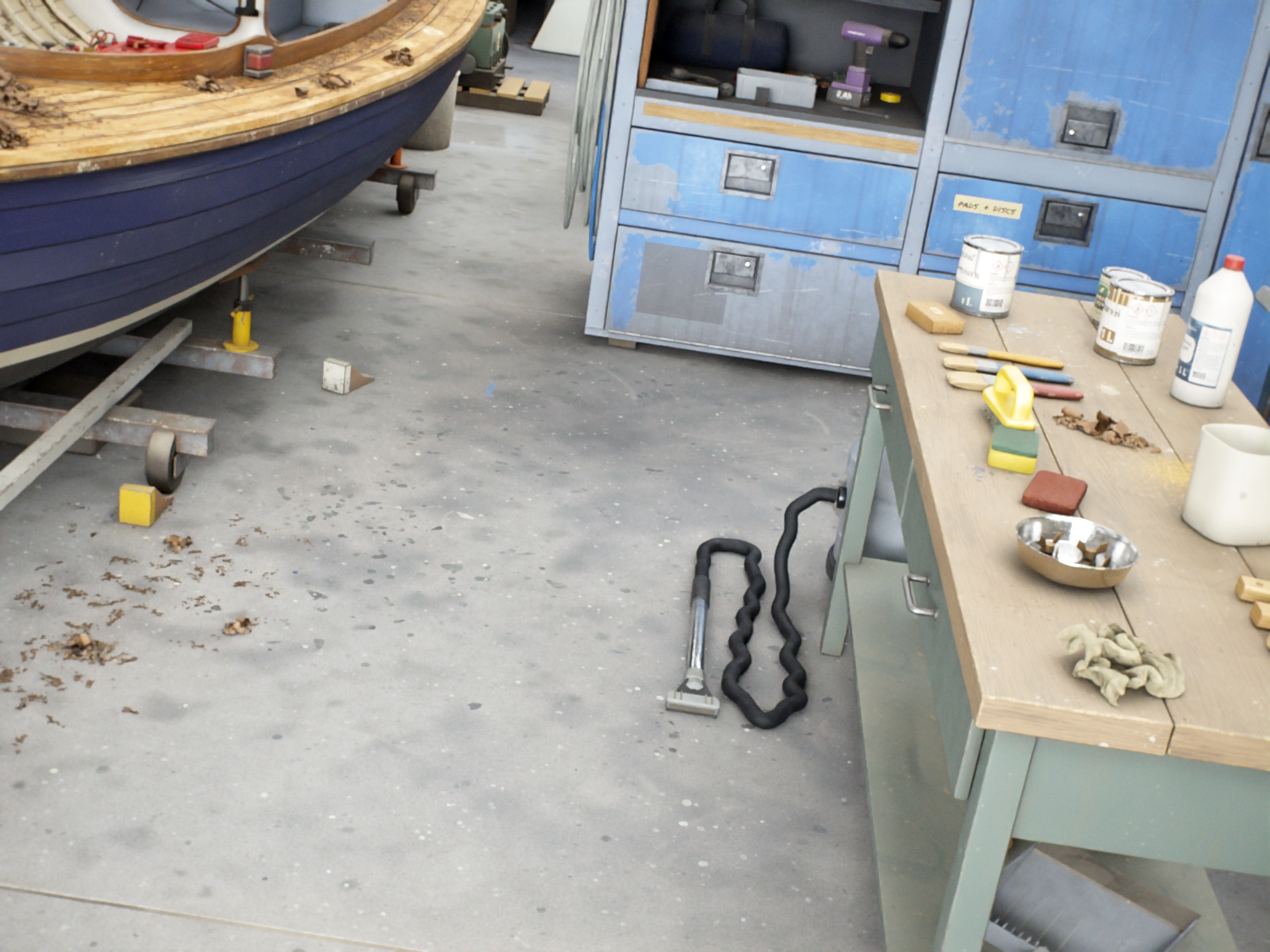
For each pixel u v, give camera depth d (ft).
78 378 13.911
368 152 13.432
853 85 16.867
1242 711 5.789
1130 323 9.478
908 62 18.601
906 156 16.254
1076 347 9.739
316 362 15.680
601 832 9.287
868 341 16.917
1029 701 5.650
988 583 6.493
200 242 10.878
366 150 13.324
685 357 17.292
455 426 14.646
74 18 21.289
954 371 8.982
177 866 8.515
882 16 18.439
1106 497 7.537
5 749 9.259
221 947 7.994
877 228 16.483
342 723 9.966
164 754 9.421
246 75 11.746
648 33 15.573
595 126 17.208
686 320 16.974
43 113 9.550
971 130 16.065
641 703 10.652
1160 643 6.205
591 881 8.862
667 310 16.950
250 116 10.722
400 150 20.909
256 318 16.623
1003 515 7.166
